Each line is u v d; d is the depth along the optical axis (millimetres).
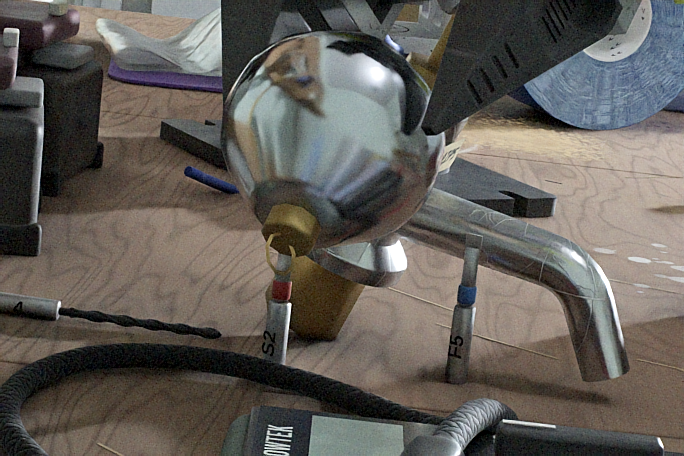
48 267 681
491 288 724
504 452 411
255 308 659
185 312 644
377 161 445
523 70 454
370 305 680
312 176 444
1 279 658
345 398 553
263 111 448
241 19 505
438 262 756
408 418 537
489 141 1050
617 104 1134
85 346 564
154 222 768
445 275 736
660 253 819
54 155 792
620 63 1128
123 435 517
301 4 507
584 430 414
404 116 448
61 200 788
